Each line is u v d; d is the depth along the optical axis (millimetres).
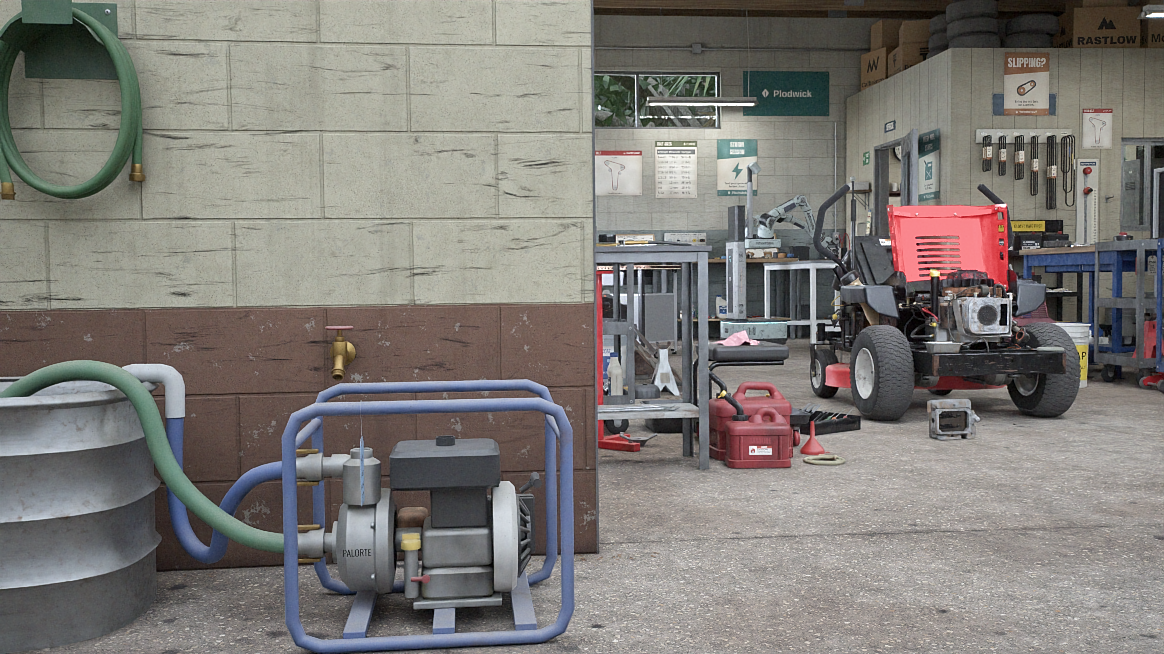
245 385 2562
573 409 2648
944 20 10673
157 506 2552
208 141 2531
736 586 2373
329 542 2137
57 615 2046
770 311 12536
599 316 4326
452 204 2597
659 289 12386
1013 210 9974
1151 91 10068
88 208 2509
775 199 12489
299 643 1959
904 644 1994
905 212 5386
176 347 2542
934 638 2026
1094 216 10041
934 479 3601
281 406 2573
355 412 1954
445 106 2586
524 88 2604
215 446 2561
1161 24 10178
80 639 2072
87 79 2498
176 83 2519
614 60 12226
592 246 2637
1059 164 10003
